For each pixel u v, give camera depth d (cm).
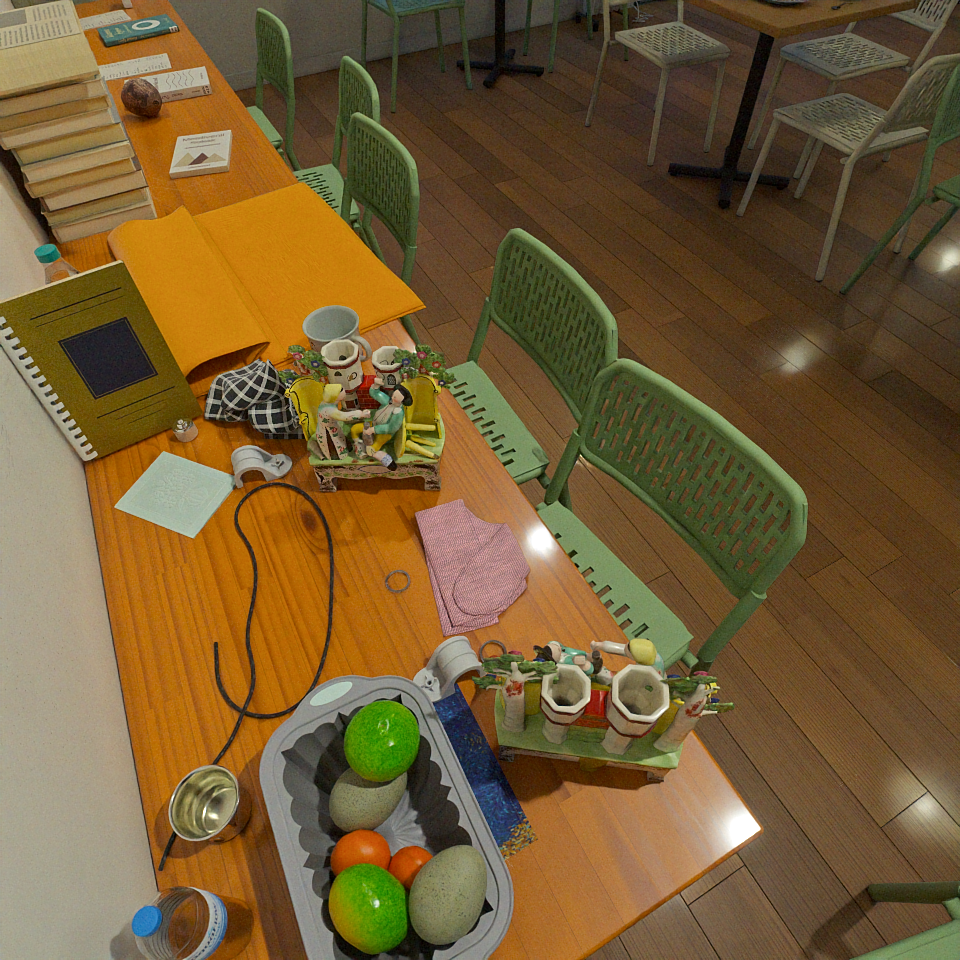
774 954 112.3
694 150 305.4
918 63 258.6
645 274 242.2
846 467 181.4
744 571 95.5
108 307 82.3
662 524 170.9
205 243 119.3
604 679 60.9
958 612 152.6
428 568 78.4
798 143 308.1
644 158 301.2
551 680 51.7
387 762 54.1
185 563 80.0
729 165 277.4
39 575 62.8
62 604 65.2
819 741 135.1
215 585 77.9
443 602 75.3
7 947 37.0
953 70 183.6
